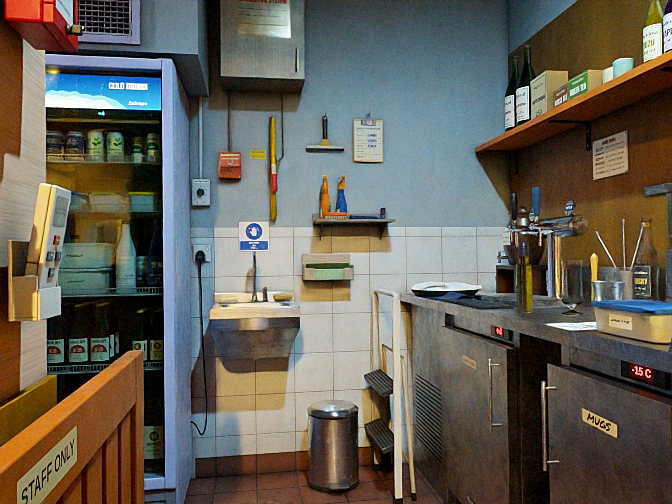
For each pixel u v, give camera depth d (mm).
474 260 2961
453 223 2945
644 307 1146
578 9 2366
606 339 1213
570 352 1496
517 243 2257
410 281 2902
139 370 970
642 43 1985
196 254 2691
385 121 2894
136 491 938
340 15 2864
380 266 2877
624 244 2009
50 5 602
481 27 2988
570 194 2438
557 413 1481
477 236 2966
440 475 2461
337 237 2843
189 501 2450
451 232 2942
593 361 1396
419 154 2921
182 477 2317
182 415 2338
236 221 2762
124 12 2125
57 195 623
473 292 2599
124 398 852
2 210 616
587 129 2299
